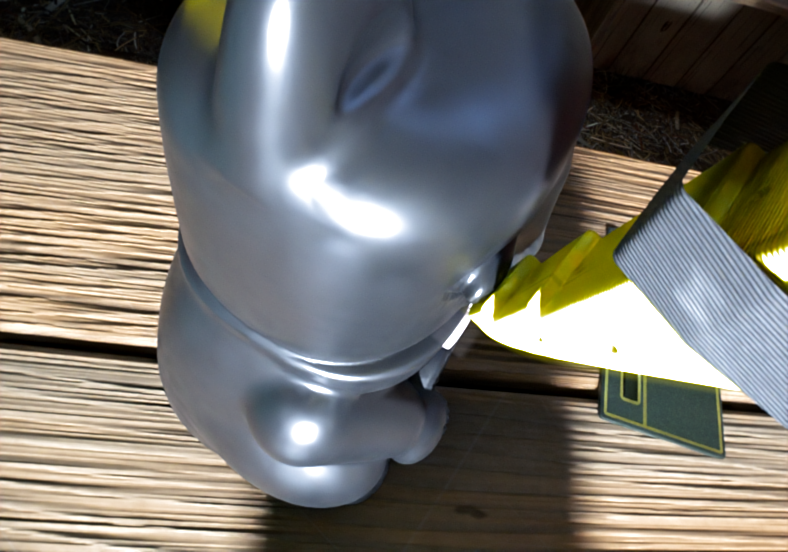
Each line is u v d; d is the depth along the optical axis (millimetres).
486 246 60
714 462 192
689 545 174
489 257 64
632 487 179
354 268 56
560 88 64
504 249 68
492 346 194
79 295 167
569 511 170
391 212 52
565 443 182
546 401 188
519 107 59
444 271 60
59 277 168
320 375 89
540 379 192
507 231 61
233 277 69
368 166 51
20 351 155
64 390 153
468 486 167
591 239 61
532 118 60
